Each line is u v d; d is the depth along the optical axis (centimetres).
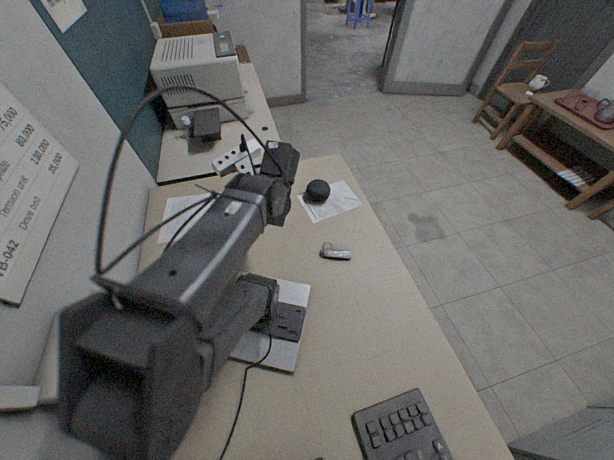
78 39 57.6
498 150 207.8
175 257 20.9
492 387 107.0
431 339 51.3
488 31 216.0
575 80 185.5
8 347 29.7
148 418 14.6
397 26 223.3
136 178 72.2
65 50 52.1
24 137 37.3
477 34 218.6
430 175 189.4
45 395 30.5
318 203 74.4
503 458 40.1
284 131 226.6
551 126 199.1
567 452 72.0
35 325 33.6
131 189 67.9
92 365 17.3
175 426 17.8
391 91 266.3
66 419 16.1
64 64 51.2
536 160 199.7
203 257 21.2
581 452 69.7
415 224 161.2
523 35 211.5
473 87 264.0
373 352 50.0
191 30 130.0
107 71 68.1
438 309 127.8
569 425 87.3
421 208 169.4
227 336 26.2
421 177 188.1
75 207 45.9
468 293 132.8
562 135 197.8
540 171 191.6
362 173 191.3
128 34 88.7
